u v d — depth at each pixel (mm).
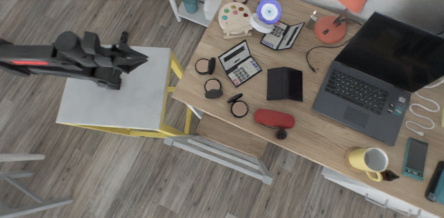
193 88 841
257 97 824
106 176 1502
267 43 861
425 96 800
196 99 831
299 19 892
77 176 1510
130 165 1513
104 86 769
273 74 824
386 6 788
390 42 670
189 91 839
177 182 1475
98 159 1531
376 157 710
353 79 809
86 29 1773
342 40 863
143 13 1787
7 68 642
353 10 569
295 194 1430
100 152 1541
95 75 721
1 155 1264
